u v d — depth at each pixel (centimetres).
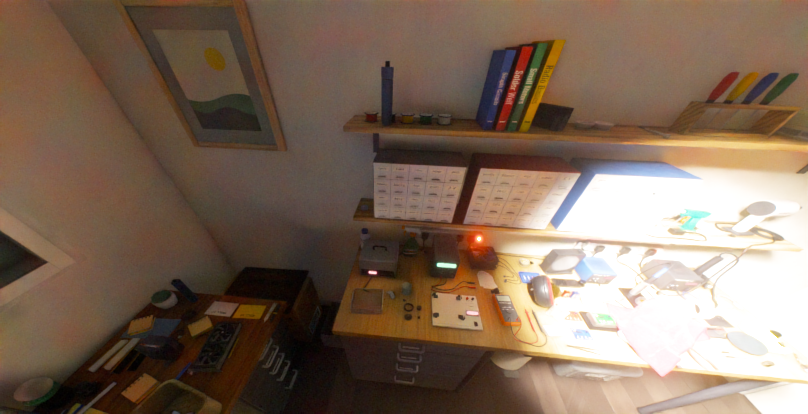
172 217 126.2
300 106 92.1
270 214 133.9
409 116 79.9
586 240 122.5
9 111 72.5
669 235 97.9
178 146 109.8
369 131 78.0
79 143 88.4
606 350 91.2
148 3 73.4
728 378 156.6
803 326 130.6
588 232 98.7
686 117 74.1
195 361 92.2
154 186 115.8
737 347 92.4
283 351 131.1
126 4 74.1
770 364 86.3
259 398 111.4
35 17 75.7
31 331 81.1
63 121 83.8
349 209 125.4
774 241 94.7
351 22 73.4
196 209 137.2
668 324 93.9
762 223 106.3
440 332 96.1
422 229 127.1
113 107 97.3
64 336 89.3
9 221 62.4
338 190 117.7
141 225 111.8
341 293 185.0
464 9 68.9
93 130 91.9
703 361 88.5
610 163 89.0
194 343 101.3
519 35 71.5
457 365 111.9
